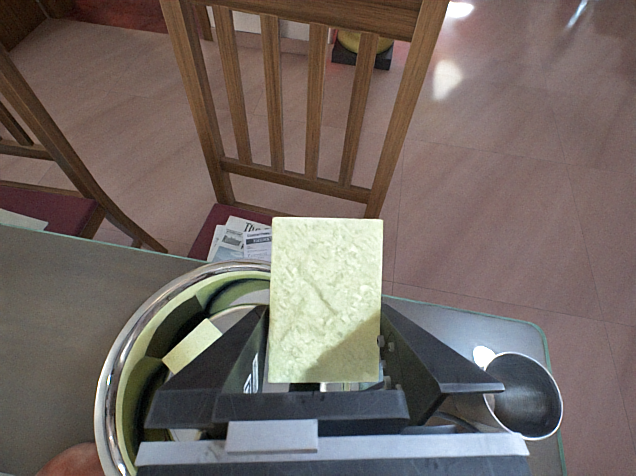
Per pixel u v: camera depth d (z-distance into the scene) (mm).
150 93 1726
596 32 2170
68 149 754
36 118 667
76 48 1892
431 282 1256
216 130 700
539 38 2111
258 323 154
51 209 832
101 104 1673
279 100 593
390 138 586
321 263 171
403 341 130
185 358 341
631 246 1367
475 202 1450
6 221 810
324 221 171
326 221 172
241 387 116
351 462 80
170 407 88
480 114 1735
